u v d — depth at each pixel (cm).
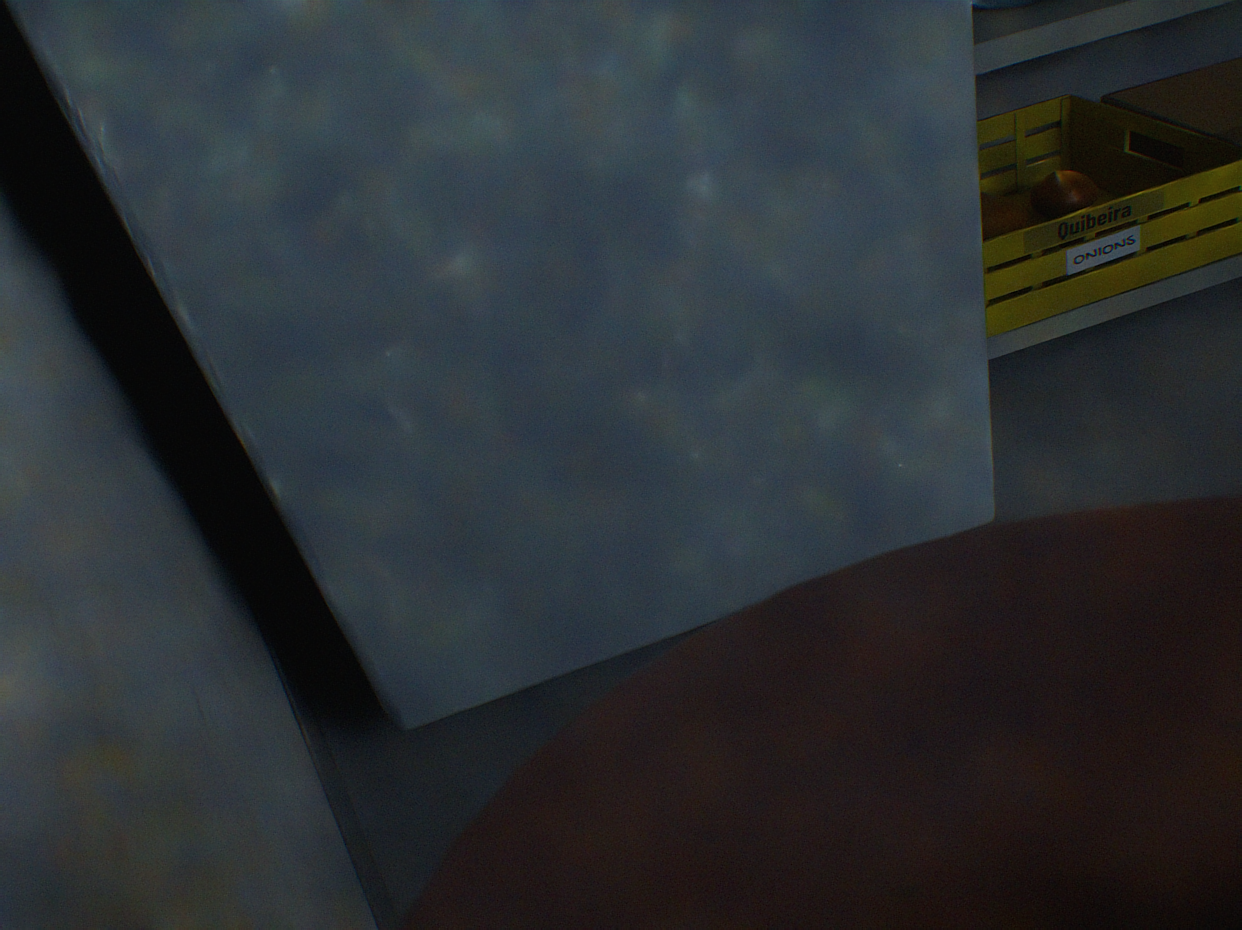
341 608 102.9
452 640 108.7
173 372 154.5
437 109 82.4
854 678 21.3
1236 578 21.9
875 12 88.9
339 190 83.2
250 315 86.0
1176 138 149.4
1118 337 154.4
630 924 18.1
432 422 95.7
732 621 23.4
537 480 102.1
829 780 19.5
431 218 86.5
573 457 102.0
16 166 110.8
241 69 77.0
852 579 23.8
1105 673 20.3
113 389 96.6
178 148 78.3
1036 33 121.2
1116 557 22.9
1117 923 16.5
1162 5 124.2
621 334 96.9
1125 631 21.1
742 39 86.7
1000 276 136.8
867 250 100.2
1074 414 143.1
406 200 85.2
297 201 82.7
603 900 18.6
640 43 84.5
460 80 81.8
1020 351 155.2
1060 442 139.4
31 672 36.4
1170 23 174.7
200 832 47.8
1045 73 172.4
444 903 19.3
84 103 75.1
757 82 88.9
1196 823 17.5
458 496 100.4
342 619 103.7
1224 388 142.7
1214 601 21.4
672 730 21.2
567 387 98.0
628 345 97.7
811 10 87.2
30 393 59.7
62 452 60.2
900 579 23.5
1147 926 16.4
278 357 88.5
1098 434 139.5
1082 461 136.1
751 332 101.0
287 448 92.8
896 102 93.6
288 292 86.0
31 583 41.6
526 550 105.9
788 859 18.4
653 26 84.1
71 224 140.2
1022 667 20.7
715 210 93.6
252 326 86.5
